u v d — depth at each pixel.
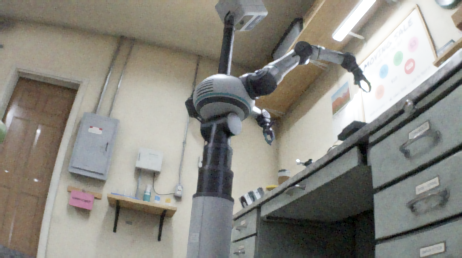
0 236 2.283
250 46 3.589
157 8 3.129
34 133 2.842
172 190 3.001
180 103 3.431
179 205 2.960
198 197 1.125
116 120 3.010
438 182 0.630
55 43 3.221
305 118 3.057
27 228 2.433
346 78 2.477
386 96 1.936
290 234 1.709
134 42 3.574
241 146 3.446
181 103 3.435
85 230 2.552
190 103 1.473
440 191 0.596
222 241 1.055
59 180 2.654
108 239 2.594
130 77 3.366
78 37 3.356
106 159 2.803
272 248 1.642
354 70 1.387
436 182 0.636
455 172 0.588
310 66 2.843
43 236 2.363
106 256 2.519
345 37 2.476
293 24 2.798
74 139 2.872
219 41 3.546
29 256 2.323
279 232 1.695
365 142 0.982
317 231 1.767
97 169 2.733
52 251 2.350
